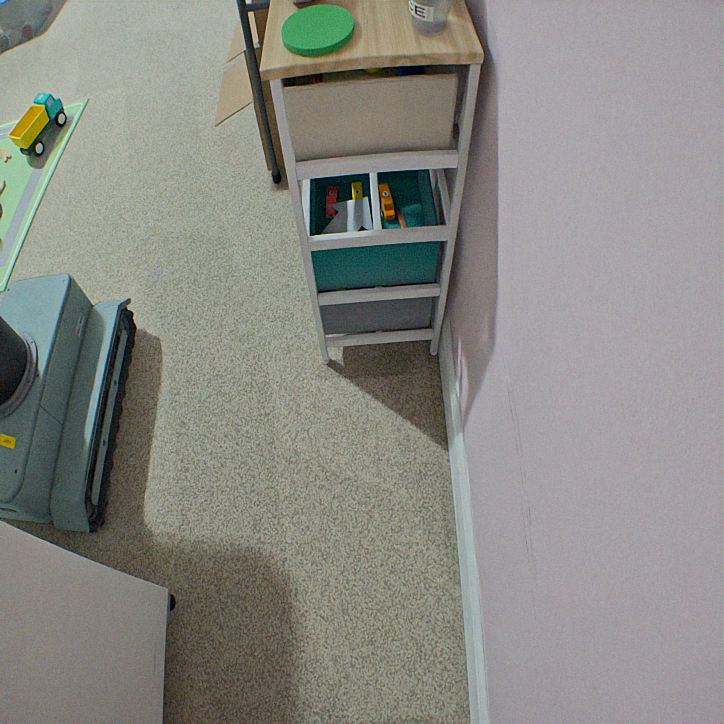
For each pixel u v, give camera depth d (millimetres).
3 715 388
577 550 395
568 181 381
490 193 639
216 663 899
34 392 916
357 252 891
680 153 220
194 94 1692
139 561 995
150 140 1601
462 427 940
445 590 931
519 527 576
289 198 1402
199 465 1081
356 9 602
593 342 357
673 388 247
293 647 906
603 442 345
